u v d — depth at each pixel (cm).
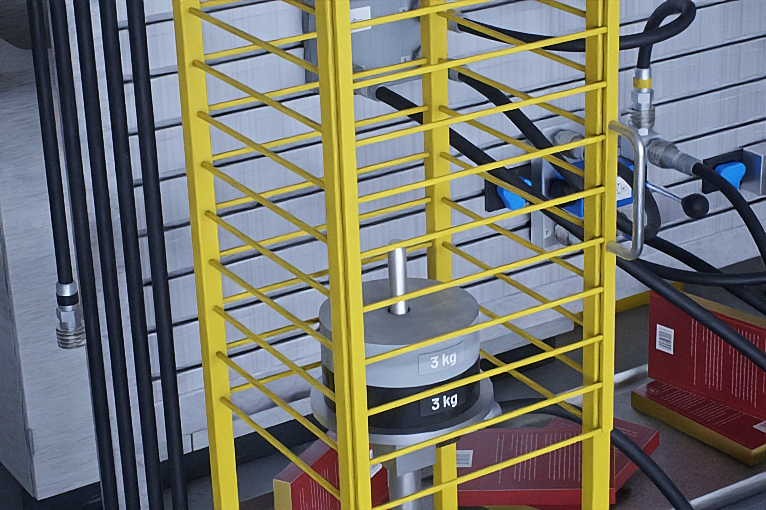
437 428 134.0
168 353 145.4
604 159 127.3
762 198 215.3
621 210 202.2
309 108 176.1
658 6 178.5
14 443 330.1
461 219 190.5
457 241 192.7
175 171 171.8
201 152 134.8
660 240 189.4
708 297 420.2
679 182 207.2
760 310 185.0
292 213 179.0
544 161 190.0
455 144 159.9
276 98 175.2
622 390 207.4
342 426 123.8
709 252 211.0
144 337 149.9
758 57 205.8
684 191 206.4
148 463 154.4
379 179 183.2
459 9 183.2
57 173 158.3
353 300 119.3
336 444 127.2
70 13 159.2
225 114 171.7
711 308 196.7
